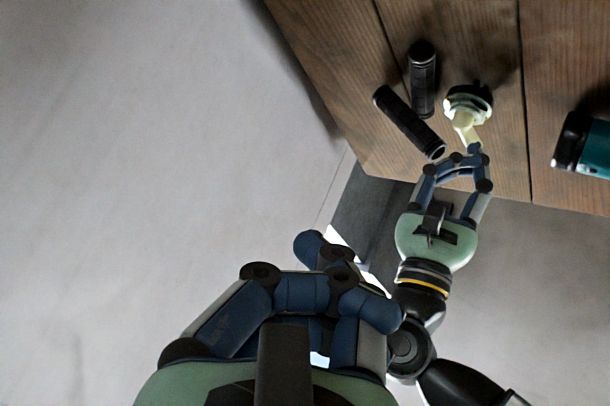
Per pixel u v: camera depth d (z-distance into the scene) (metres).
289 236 0.947
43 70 0.503
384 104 0.707
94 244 0.592
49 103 0.515
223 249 0.792
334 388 0.160
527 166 0.779
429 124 0.777
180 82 0.654
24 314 0.535
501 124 0.708
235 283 0.208
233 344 0.185
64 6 0.509
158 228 0.670
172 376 0.158
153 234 0.665
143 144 0.624
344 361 0.192
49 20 0.499
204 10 0.665
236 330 0.188
